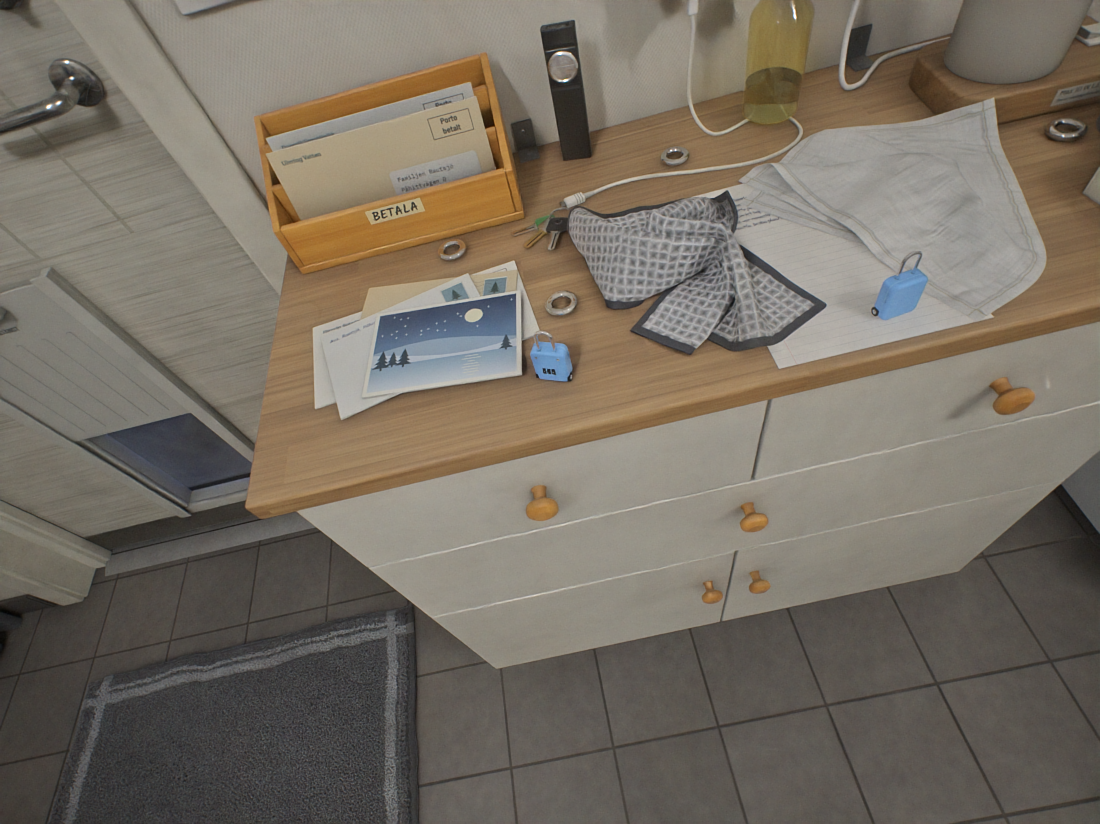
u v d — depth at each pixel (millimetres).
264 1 554
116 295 921
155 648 1383
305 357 576
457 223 625
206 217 838
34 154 736
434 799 1096
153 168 772
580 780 1068
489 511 600
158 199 806
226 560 1483
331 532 584
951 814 943
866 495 718
